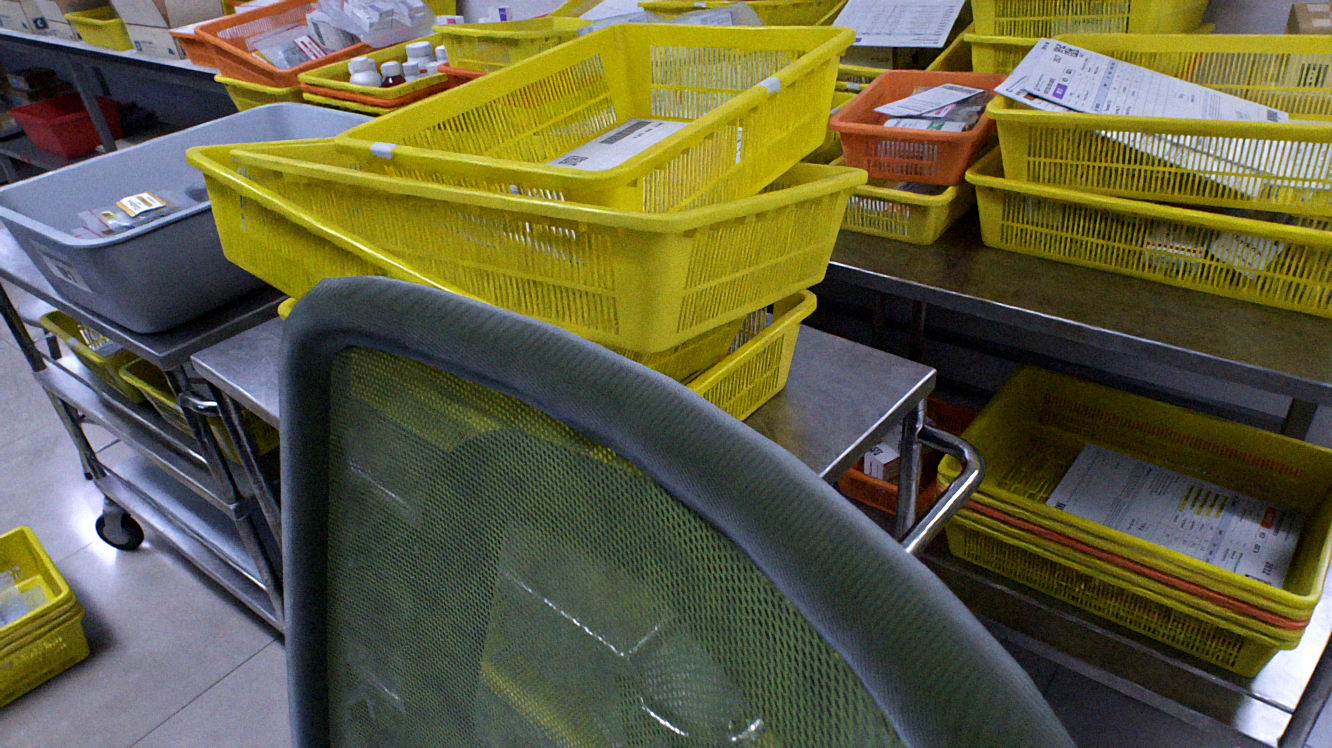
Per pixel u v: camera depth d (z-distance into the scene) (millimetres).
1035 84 1053
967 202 1197
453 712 450
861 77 1608
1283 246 966
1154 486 1330
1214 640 1131
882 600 213
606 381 308
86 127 3616
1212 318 941
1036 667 1494
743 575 276
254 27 2171
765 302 714
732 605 284
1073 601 1249
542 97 856
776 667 268
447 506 401
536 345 331
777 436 831
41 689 1626
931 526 810
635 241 558
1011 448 1435
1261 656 1099
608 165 838
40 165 3646
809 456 803
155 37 2529
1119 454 1396
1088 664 1174
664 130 908
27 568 1783
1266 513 1266
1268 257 920
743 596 278
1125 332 932
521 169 583
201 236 1178
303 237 748
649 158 576
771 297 721
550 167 575
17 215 1181
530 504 366
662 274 566
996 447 1415
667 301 581
